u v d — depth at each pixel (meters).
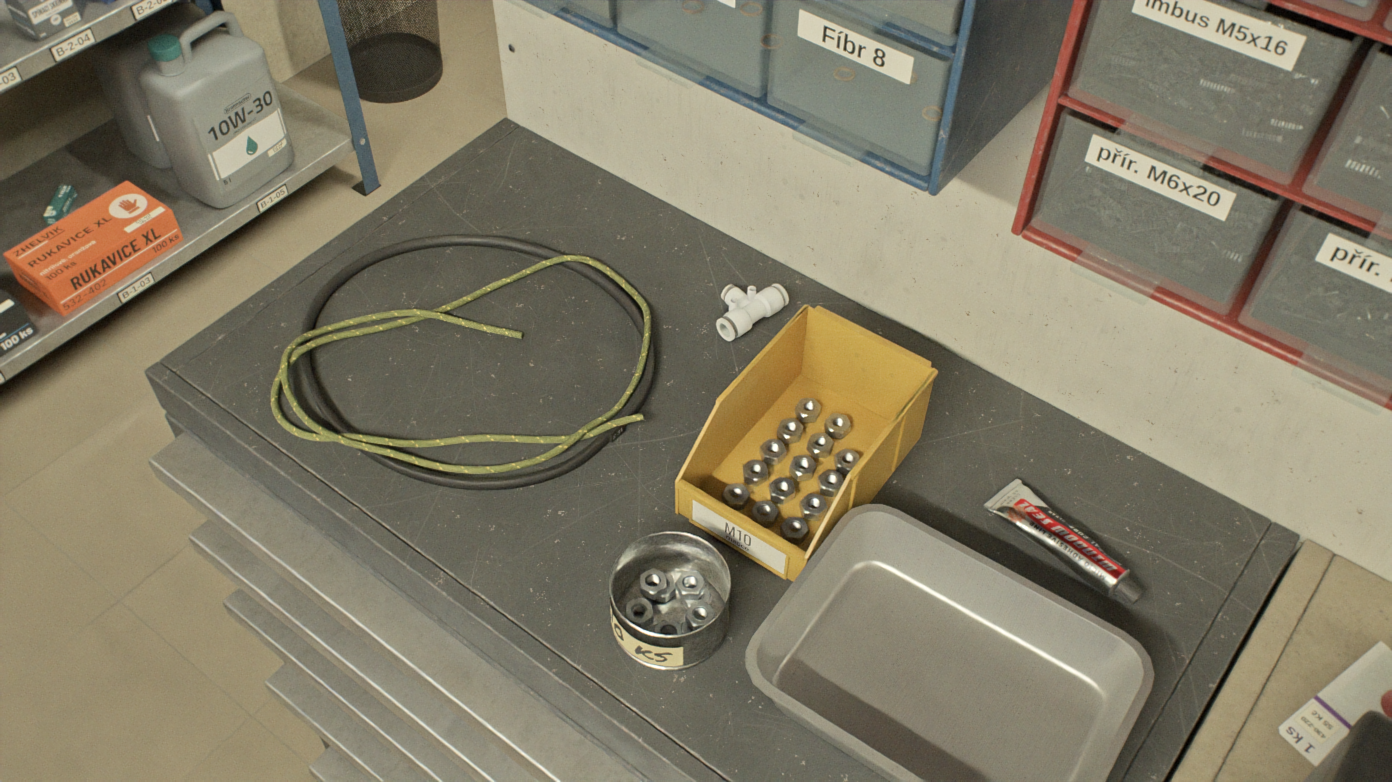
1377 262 0.554
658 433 0.929
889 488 0.898
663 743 0.772
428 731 0.944
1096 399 0.920
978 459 0.915
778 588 0.844
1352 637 0.824
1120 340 0.871
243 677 1.810
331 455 0.914
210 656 1.832
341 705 1.082
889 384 0.908
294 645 1.105
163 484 2.029
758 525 0.831
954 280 0.936
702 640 0.787
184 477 0.963
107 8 1.873
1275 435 0.838
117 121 2.284
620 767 0.816
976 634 0.821
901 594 0.840
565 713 0.830
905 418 0.854
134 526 1.977
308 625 0.999
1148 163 0.595
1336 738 0.778
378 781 1.186
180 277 2.333
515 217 1.081
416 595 0.878
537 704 0.844
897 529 0.832
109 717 1.770
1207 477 0.899
